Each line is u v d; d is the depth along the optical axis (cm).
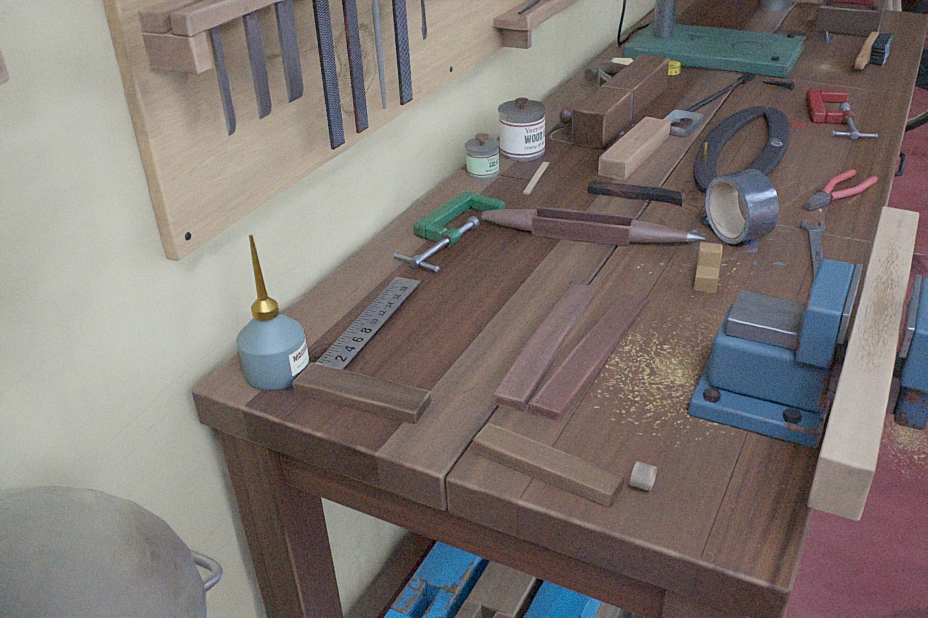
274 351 94.2
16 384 79.1
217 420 98.1
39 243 78.0
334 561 141.3
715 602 75.6
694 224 124.9
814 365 82.0
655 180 137.8
